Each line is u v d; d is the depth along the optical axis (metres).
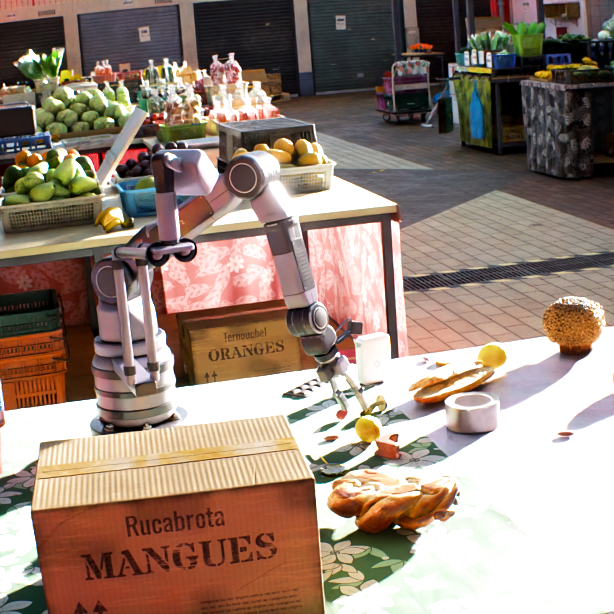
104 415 2.303
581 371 2.593
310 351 2.168
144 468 1.619
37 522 1.498
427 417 2.387
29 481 2.189
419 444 2.238
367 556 1.787
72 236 4.377
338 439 2.300
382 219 4.529
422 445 2.231
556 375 2.581
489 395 2.327
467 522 1.876
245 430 1.743
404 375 2.673
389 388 2.590
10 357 4.406
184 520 1.528
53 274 5.818
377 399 2.449
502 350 2.632
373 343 2.603
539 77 11.109
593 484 1.979
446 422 2.311
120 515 1.513
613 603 1.568
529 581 1.657
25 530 1.964
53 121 8.708
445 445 2.225
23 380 4.448
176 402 2.342
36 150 7.976
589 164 10.507
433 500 1.832
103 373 2.273
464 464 2.124
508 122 13.352
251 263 6.050
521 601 1.601
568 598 1.594
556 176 10.681
